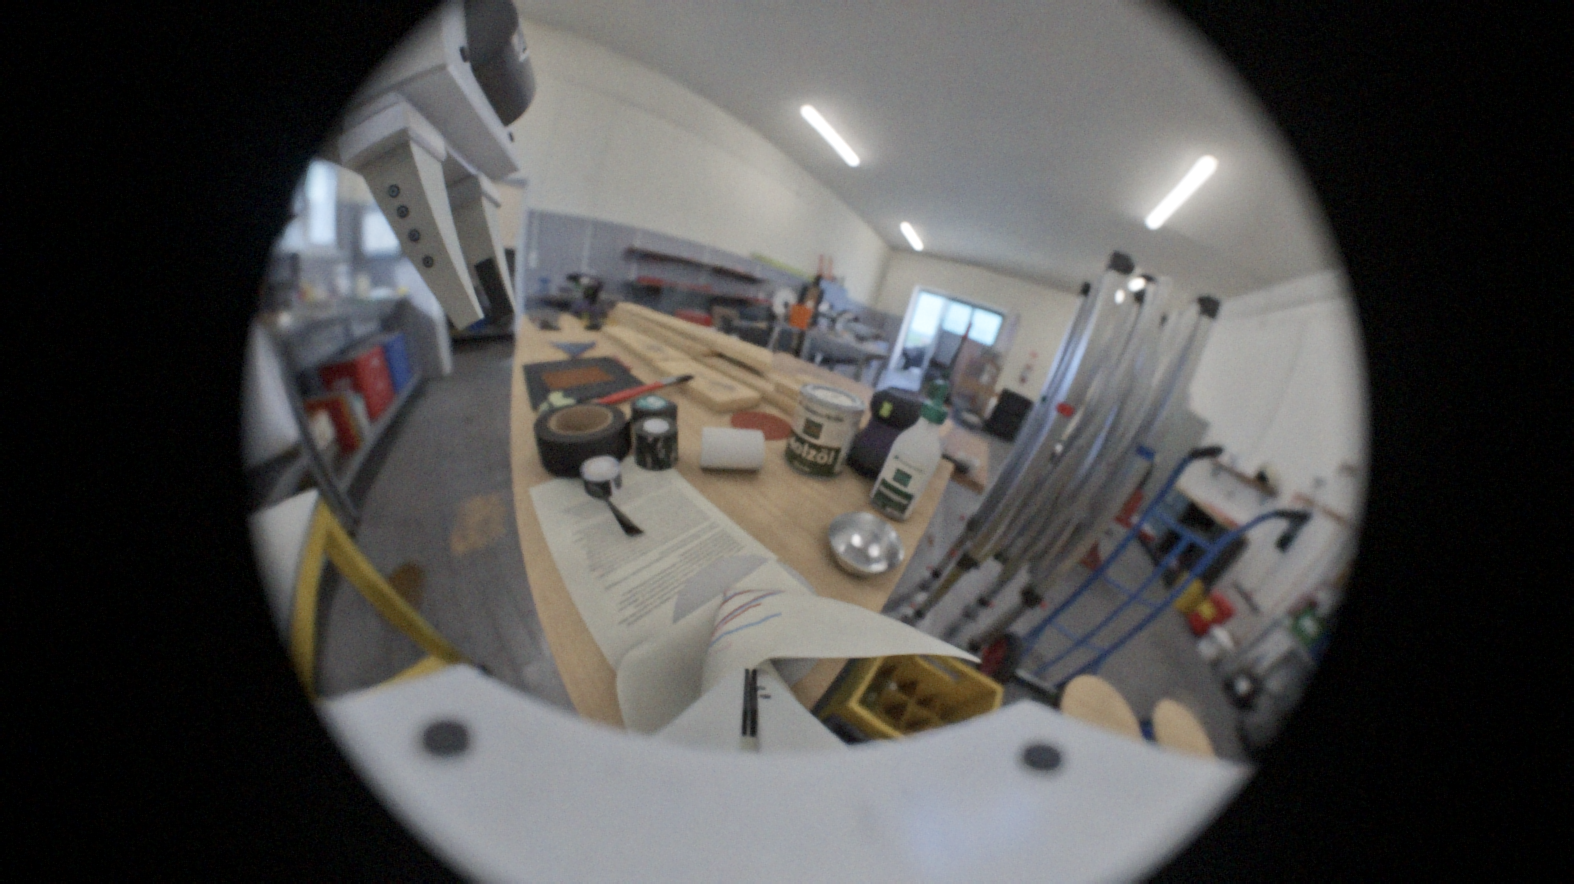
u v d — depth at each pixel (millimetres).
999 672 619
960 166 2440
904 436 321
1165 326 424
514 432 279
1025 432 805
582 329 931
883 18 781
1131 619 958
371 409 543
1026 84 913
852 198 4492
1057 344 5109
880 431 422
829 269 5456
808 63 1397
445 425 1051
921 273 6815
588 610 146
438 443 914
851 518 290
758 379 695
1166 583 1282
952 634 927
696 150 2404
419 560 446
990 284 5783
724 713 51
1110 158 1090
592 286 1077
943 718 582
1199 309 260
